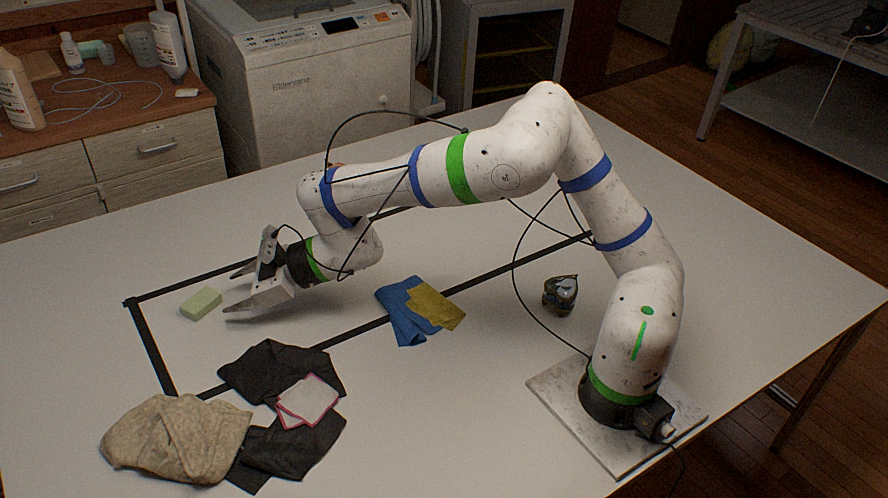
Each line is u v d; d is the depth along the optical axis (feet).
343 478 3.833
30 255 5.190
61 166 5.893
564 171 3.975
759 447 6.817
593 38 12.047
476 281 5.194
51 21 6.789
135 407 4.076
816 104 11.320
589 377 4.189
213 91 7.277
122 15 7.183
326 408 4.151
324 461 3.912
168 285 5.001
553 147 3.463
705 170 10.946
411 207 5.914
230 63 6.391
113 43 7.175
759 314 5.054
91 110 6.031
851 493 6.456
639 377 3.847
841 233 9.761
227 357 4.488
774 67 14.349
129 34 7.241
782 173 10.986
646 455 4.001
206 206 5.786
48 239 5.348
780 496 6.395
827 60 12.831
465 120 7.197
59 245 5.297
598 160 3.947
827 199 10.444
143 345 4.535
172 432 3.804
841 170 11.147
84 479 3.754
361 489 3.785
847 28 9.342
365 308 4.909
